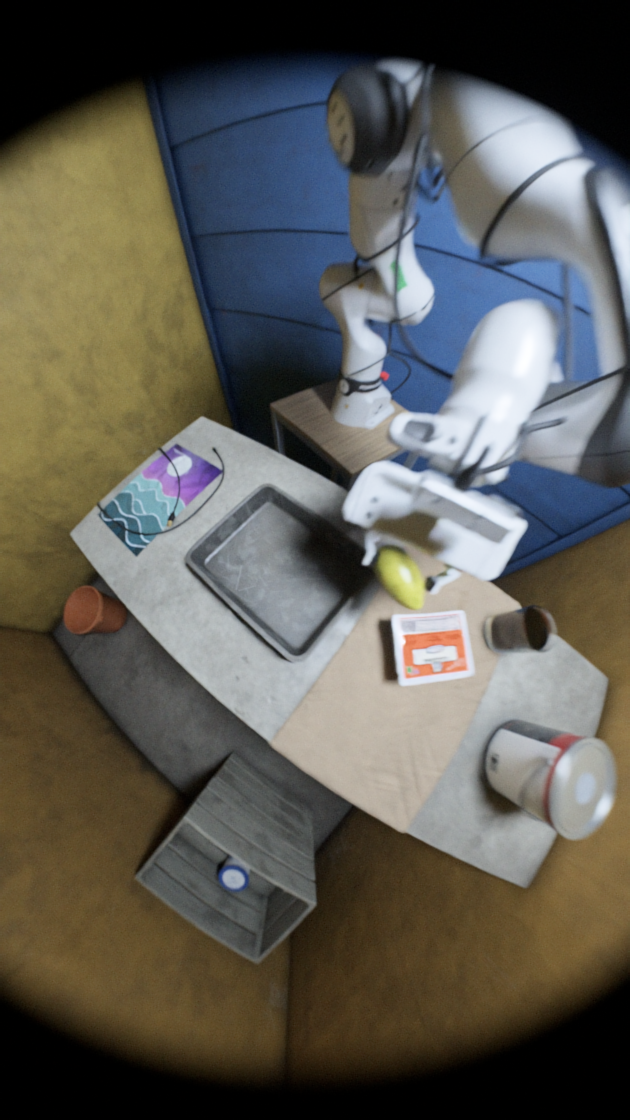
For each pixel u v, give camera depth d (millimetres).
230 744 1040
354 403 590
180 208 451
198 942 356
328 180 301
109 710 1068
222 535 462
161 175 338
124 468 1115
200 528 493
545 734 259
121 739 979
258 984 293
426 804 309
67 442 794
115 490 537
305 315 712
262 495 486
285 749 347
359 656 402
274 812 765
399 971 228
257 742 1047
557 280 264
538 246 82
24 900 212
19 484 707
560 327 117
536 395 146
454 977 164
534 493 732
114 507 517
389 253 246
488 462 175
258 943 393
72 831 453
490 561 229
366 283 326
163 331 815
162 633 414
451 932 247
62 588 1142
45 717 734
